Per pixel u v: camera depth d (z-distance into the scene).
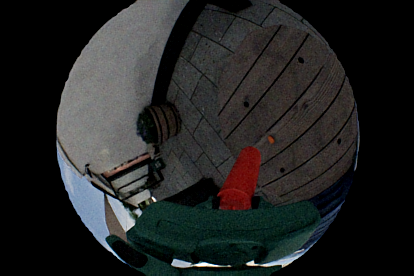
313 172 0.407
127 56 1.032
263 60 0.433
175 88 1.920
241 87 0.571
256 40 0.402
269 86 0.470
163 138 1.977
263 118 0.548
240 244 0.060
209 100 1.515
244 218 0.104
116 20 0.342
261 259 0.052
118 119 1.780
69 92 0.474
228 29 0.931
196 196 1.793
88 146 1.478
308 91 0.342
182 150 2.425
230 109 0.665
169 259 0.057
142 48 1.095
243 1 0.480
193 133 1.980
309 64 0.281
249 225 0.091
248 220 0.099
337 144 0.275
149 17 0.693
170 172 3.450
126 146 2.539
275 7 0.367
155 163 3.421
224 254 0.061
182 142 2.316
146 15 0.630
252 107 0.572
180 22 1.034
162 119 1.861
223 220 0.105
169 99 2.155
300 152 0.451
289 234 0.051
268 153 0.585
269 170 0.608
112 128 1.801
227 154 1.615
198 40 1.250
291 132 0.464
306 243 0.436
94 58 0.599
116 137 2.056
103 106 1.315
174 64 1.708
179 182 3.236
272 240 0.057
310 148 0.406
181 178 3.010
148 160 4.181
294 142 0.466
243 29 0.830
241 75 0.544
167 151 3.013
